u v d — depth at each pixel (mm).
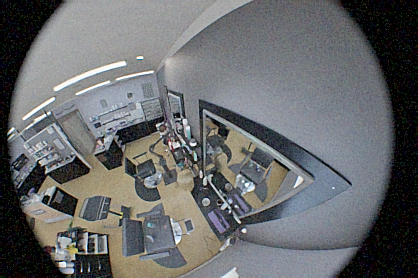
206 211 1004
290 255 213
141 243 678
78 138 2255
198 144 1136
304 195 220
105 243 700
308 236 177
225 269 471
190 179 1037
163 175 2325
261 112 346
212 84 559
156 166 2584
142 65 1353
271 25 150
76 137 2177
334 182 121
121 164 2486
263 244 518
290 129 257
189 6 221
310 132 194
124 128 3023
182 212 1583
